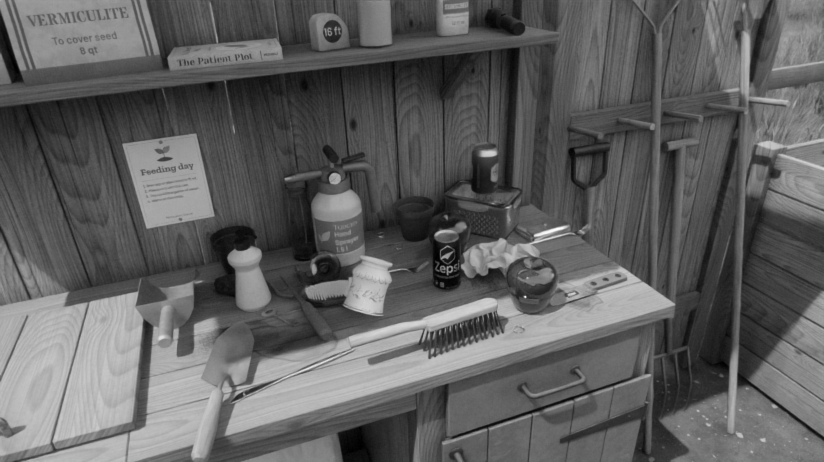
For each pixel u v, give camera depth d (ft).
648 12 4.758
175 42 3.581
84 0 2.879
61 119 3.544
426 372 3.089
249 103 3.908
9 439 2.674
